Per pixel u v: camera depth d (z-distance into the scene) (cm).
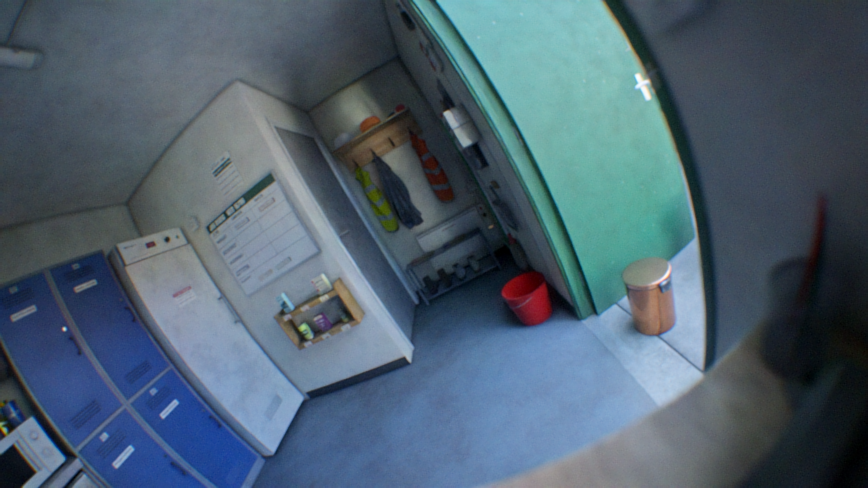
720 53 15.3
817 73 6.4
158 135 128.3
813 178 10.9
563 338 130.4
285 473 119.2
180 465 84.5
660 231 123.3
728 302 29.1
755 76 12.9
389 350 180.8
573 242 119.6
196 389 123.7
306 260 164.3
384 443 120.3
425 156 245.2
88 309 80.5
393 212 273.3
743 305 25.8
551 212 120.8
